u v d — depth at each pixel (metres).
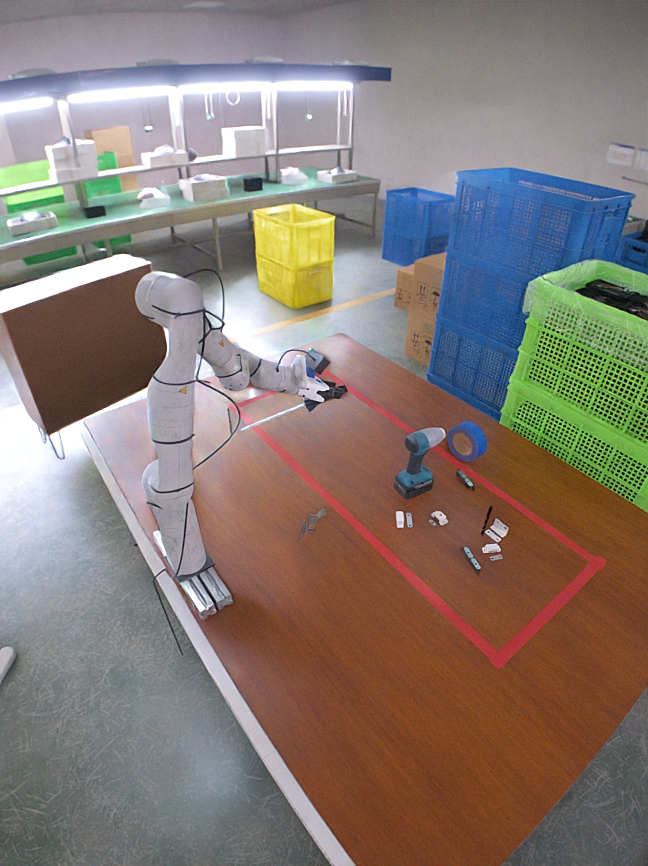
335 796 0.849
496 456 1.643
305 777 0.877
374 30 6.604
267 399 1.930
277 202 5.371
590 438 1.699
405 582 1.240
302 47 7.933
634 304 1.649
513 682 1.022
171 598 1.204
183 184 4.993
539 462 1.617
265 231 4.398
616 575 1.241
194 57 7.590
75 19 6.242
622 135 4.648
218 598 1.157
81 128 7.190
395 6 6.134
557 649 1.080
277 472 1.580
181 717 1.643
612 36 4.220
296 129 8.985
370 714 0.975
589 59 4.542
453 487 1.522
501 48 5.270
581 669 1.037
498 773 0.872
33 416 2.671
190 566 1.190
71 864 1.239
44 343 2.394
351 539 1.354
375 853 0.770
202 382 0.934
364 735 0.941
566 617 1.147
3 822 1.311
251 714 0.978
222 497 1.488
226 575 1.258
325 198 5.721
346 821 0.814
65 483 2.611
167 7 6.588
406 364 3.666
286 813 1.402
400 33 6.285
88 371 2.659
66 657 1.808
